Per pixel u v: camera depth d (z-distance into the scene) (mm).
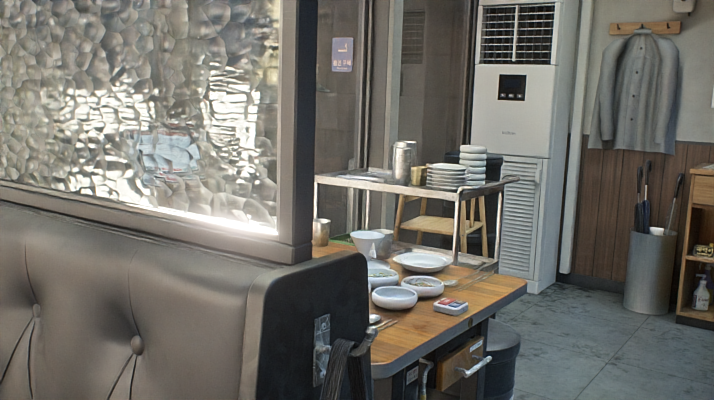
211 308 617
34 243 785
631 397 2895
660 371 3178
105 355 729
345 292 655
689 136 4054
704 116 3996
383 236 2057
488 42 4341
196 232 689
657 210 4206
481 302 1764
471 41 4655
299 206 617
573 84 4409
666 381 3068
